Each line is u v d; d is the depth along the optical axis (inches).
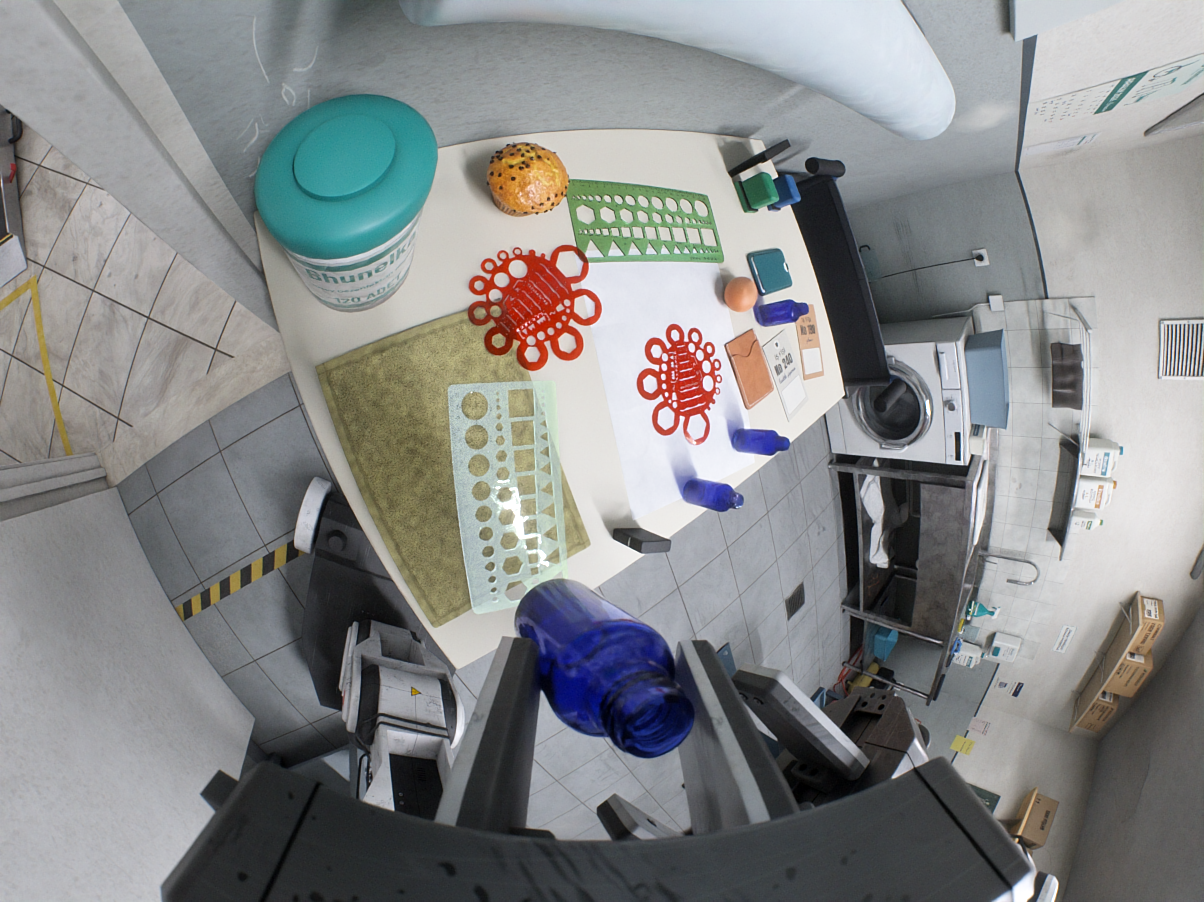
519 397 14.67
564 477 15.72
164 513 25.88
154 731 12.67
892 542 92.21
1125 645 24.91
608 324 16.46
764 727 82.22
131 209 4.09
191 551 27.81
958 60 8.27
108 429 20.87
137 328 22.48
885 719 3.72
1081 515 39.54
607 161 15.95
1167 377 18.94
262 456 33.11
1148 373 22.65
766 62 5.29
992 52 6.57
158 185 4.26
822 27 3.68
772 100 15.39
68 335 15.73
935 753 68.60
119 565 18.34
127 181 3.29
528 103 11.68
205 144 4.77
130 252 19.97
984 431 52.78
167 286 24.27
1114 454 30.46
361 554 32.87
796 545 77.96
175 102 2.94
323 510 33.27
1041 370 45.37
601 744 56.82
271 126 6.07
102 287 18.18
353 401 11.75
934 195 51.23
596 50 9.28
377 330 12.12
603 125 15.51
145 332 23.27
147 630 18.91
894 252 66.01
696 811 2.16
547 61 9.27
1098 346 31.71
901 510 88.12
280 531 34.26
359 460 11.95
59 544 10.72
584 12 3.26
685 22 3.71
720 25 3.77
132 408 23.02
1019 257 41.32
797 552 78.44
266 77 4.33
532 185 11.95
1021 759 44.65
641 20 3.64
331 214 5.91
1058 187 27.14
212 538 29.53
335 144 5.49
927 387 56.28
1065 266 32.94
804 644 85.52
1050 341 41.52
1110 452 31.09
